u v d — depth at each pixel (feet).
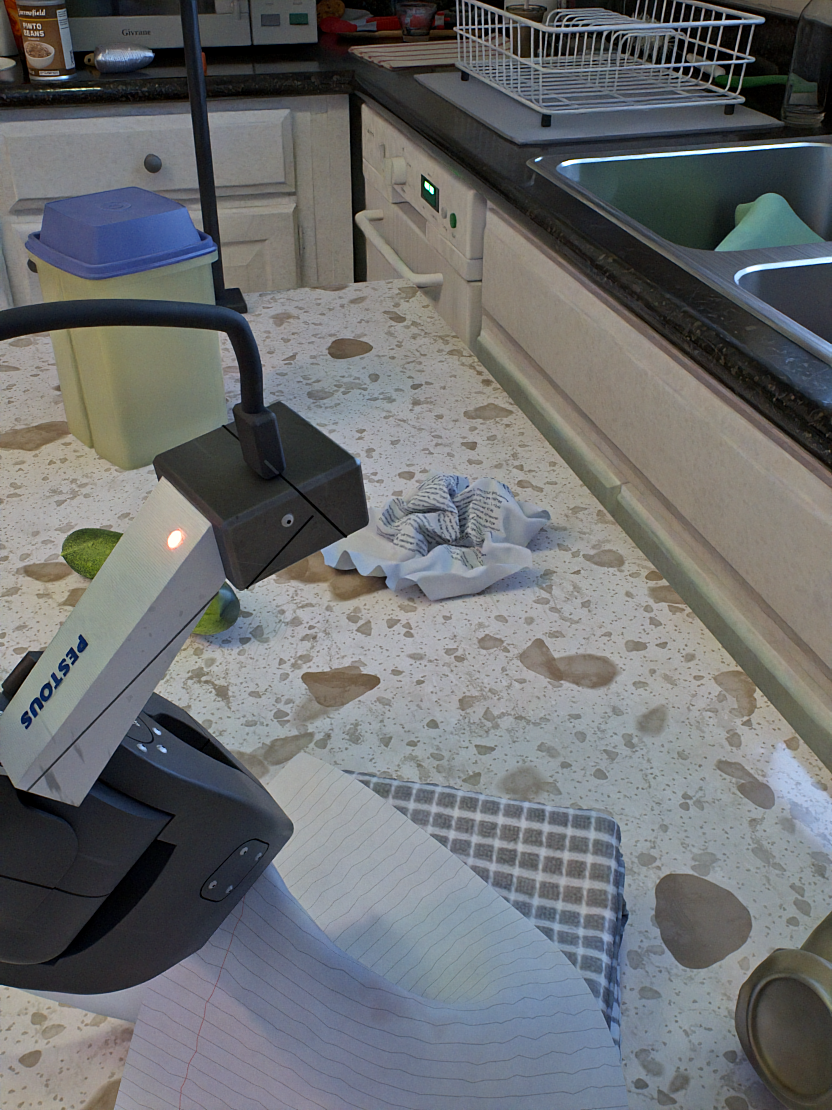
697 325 2.914
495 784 2.088
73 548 2.598
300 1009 1.295
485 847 1.670
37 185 5.959
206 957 1.366
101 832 1.010
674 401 3.139
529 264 4.079
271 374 3.698
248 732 2.207
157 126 5.985
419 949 1.506
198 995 1.363
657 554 3.391
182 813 1.091
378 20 7.309
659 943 1.789
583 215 3.733
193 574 0.897
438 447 3.256
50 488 3.037
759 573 2.839
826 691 2.744
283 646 2.444
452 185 4.761
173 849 1.112
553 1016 1.396
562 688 2.327
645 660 2.408
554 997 1.427
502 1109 1.316
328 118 6.265
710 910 1.845
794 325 2.861
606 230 3.589
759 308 2.953
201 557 0.893
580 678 2.355
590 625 2.515
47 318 0.725
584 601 2.595
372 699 2.294
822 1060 1.466
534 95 5.413
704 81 5.821
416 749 2.168
